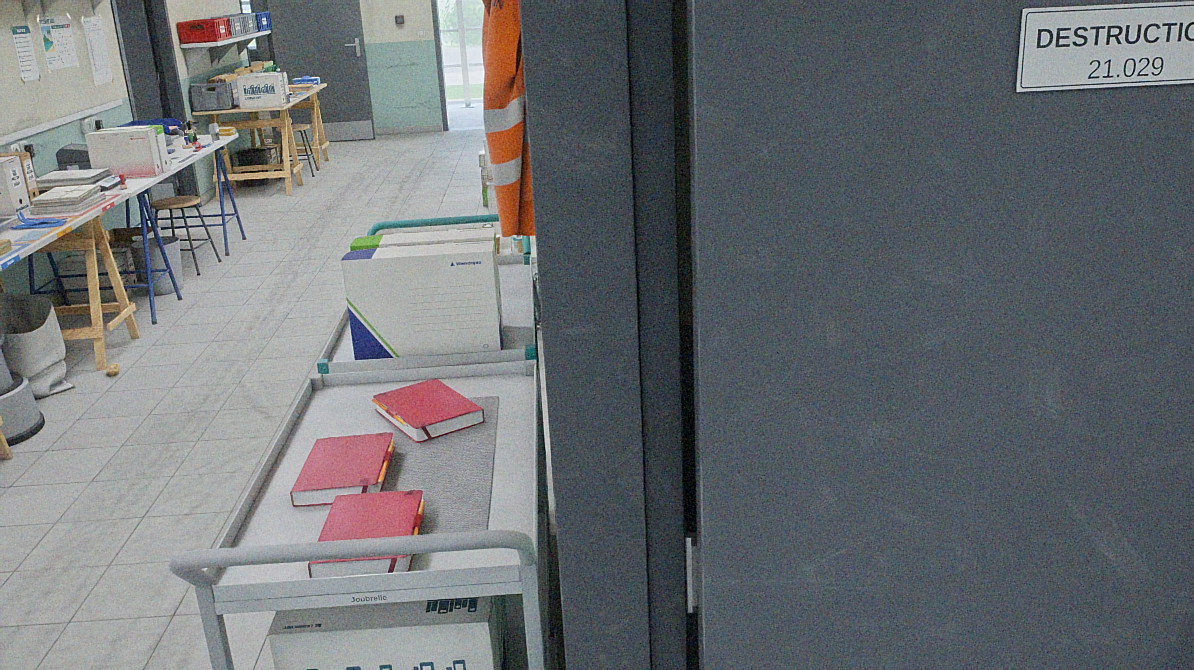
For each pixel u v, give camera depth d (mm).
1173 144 984
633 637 1177
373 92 11539
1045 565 1137
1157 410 1080
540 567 2166
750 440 1065
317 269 6413
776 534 1105
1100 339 1049
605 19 949
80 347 5231
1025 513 1113
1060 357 1053
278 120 8743
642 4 959
